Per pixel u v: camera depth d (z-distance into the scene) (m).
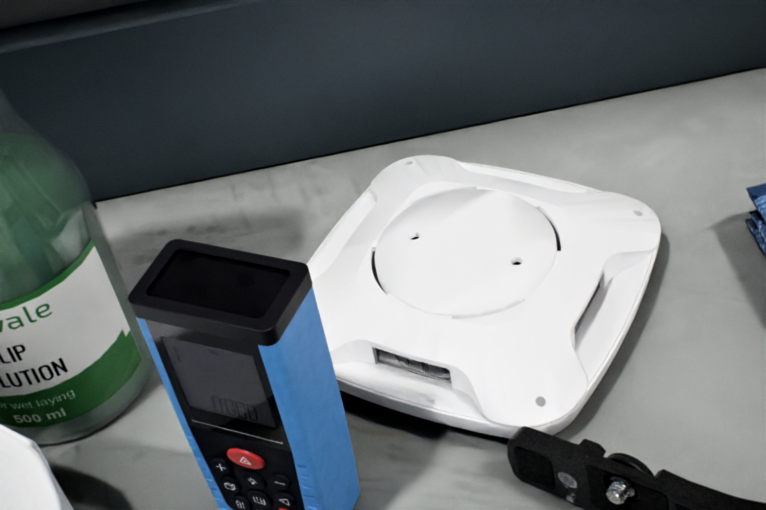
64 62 0.509
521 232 0.462
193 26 0.506
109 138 0.538
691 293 0.469
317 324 0.355
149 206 0.554
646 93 0.565
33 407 0.438
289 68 0.527
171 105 0.531
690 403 0.430
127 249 0.534
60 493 0.385
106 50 0.508
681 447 0.417
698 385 0.435
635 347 0.453
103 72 0.515
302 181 0.552
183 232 0.538
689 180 0.516
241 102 0.536
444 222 0.472
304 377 0.353
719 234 0.490
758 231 0.481
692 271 0.477
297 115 0.545
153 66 0.517
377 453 0.433
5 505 0.371
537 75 0.549
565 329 0.431
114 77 0.517
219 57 0.518
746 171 0.515
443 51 0.533
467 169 0.519
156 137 0.541
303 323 0.346
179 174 0.557
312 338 0.354
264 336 0.329
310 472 0.373
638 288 0.453
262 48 0.518
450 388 0.436
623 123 0.551
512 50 0.538
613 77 0.556
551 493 0.409
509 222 0.467
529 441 0.400
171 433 0.453
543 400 0.417
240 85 0.529
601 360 0.430
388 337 0.439
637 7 0.532
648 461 0.415
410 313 0.440
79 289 0.420
